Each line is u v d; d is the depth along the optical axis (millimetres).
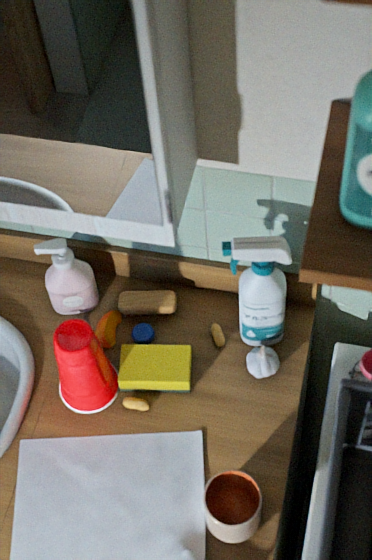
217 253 1431
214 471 1331
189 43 1070
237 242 1247
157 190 1079
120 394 1408
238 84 1113
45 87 971
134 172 1060
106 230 1180
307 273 968
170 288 1509
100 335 1437
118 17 864
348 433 1251
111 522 1298
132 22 865
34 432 1382
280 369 1414
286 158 1207
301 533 2119
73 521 1303
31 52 931
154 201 1099
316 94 1097
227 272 1444
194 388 1406
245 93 1123
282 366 1417
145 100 953
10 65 954
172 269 1474
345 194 961
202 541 1267
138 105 961
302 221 1312
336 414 1121
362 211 960
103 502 1315
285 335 1447
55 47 917
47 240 1492
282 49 1050
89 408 1386
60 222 1189
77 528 1297
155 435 1367
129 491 1321
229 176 1263
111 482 1330
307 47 1039
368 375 1185
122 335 1465
